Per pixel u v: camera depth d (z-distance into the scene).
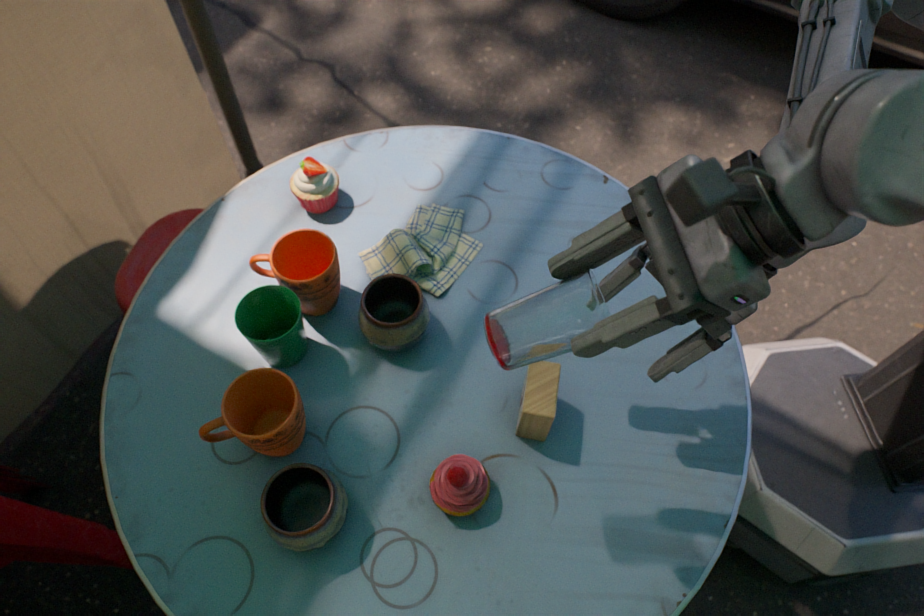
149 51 1.307
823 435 1.266
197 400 0.748
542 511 0.695
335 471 0.710
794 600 1.342
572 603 0.648
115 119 1.302
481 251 0.871
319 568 0.658
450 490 0.650
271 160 1.934
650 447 0.736
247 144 1.680
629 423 0.750
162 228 1.236
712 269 0.373
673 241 0.395
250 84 2.104
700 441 0.742
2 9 1.019
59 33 1.115
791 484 1.213
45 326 1.412
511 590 0.653
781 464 1.233
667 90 2.152
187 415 0.738
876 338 1.677
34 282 1.340
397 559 0.665
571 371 0.783
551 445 0.734
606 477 0.716
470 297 0.833
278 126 2.008
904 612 1.336
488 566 0.664
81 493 1.410
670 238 0.397
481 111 2.070
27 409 1.456
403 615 0.638
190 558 0.659
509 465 0.720
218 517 0.681
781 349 1.365
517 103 2.095
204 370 0.768
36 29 1.078
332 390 0.760
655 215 0.407
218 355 0.779
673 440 0.741
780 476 1.221
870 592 1.355
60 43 1.125
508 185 0.934
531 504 0.699
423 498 0.698
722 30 2.332
